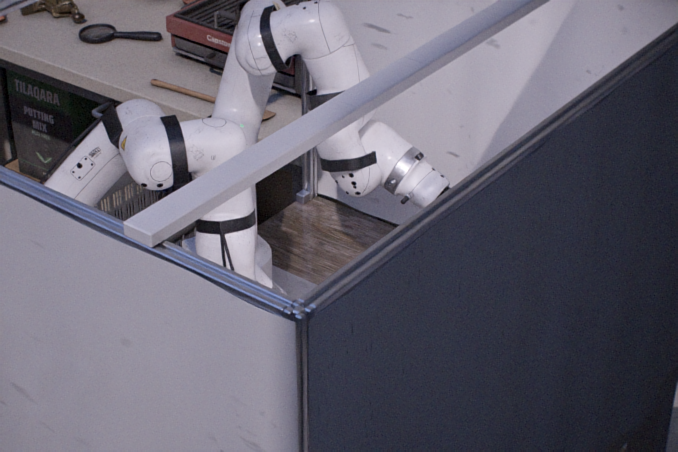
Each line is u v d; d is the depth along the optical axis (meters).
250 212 1.859
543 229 1.452
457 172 2.250
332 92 1.959
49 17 3.089
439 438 1.412
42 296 1.370
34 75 3.004
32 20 3.077
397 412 1.314
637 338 1.815
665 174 1.690
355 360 1.204
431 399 1.369
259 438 1.223
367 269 1.191
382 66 2.250
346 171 1.988
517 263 1.415
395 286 1.221
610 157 1.531
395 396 1.298
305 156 2.424
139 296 1.255
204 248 1.828
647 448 2.143
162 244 1.233
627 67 1.534
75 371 1.386
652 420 2.111
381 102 1.453
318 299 1.153
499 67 2.094
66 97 3.505
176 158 1.770
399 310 1.243
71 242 1.289
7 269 1.390
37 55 2.915
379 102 1.450
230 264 1.805
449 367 1.373
